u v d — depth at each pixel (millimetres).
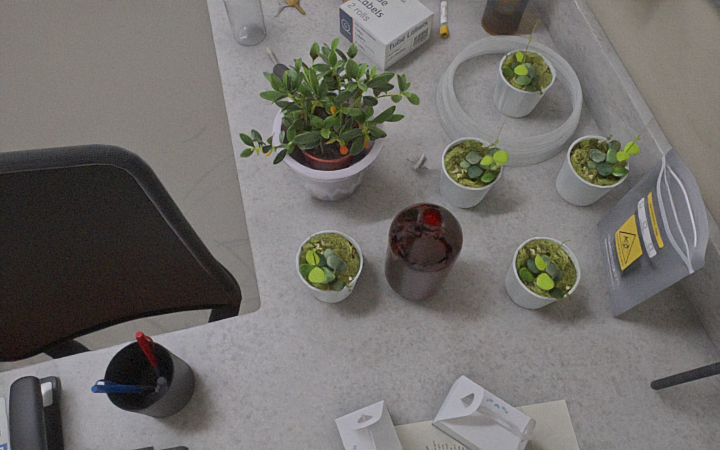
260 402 708
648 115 791
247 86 929
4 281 782
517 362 735
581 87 924
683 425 703
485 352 740
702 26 672
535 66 857
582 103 923
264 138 884
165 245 780
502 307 767
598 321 760
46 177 640
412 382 722
